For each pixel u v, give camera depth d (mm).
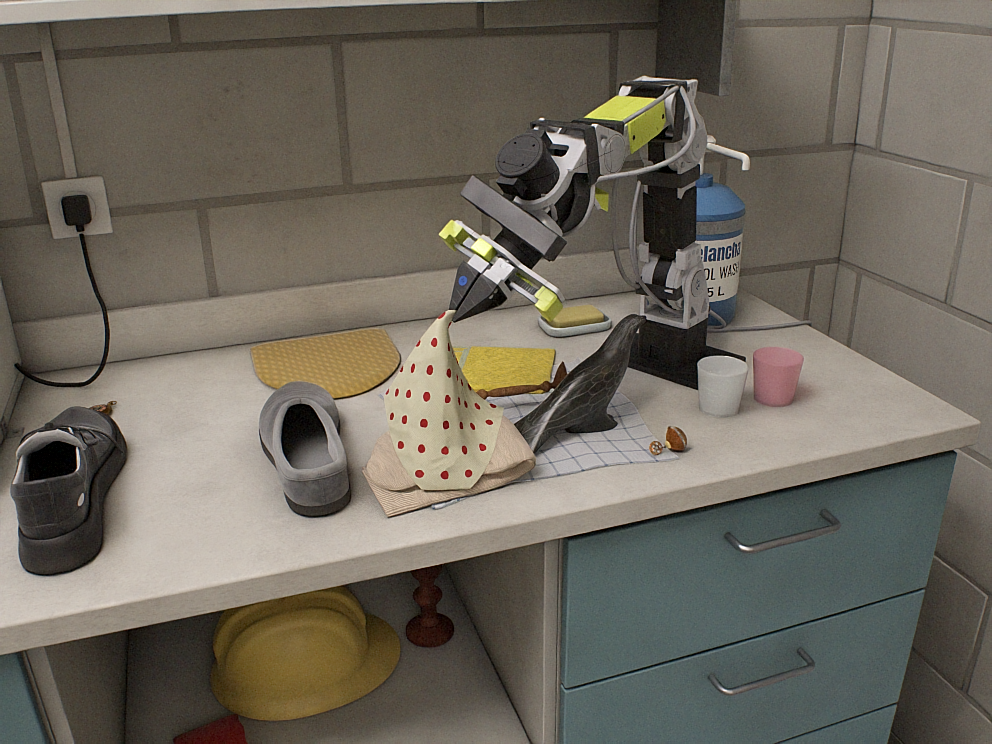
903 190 1558
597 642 1076
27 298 1296
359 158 1376
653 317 1284
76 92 1213
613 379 1096
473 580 1376
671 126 1126
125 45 1211
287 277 1414
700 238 1362
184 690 1290
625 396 1214
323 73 1311
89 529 894
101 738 1058
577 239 1553
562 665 1087
